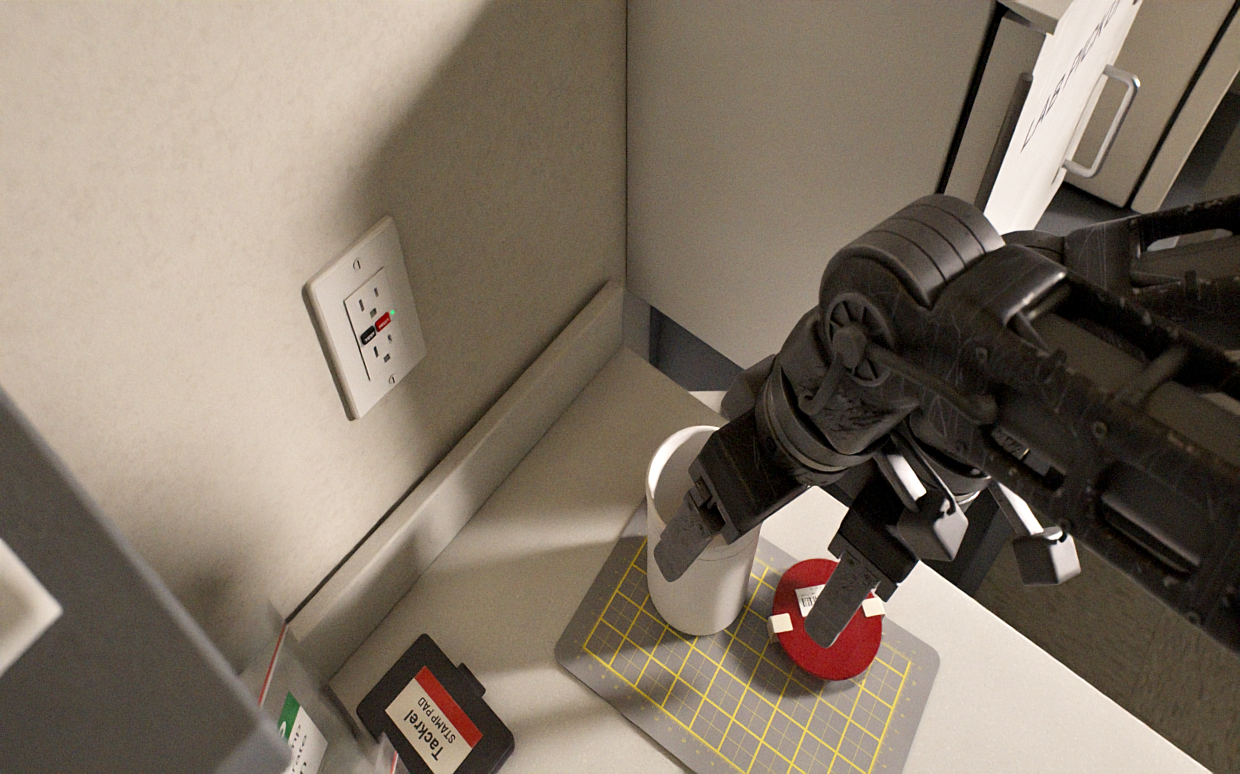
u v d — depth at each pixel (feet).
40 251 1.241
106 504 1.516
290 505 1.913
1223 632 0.945
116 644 0.659
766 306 2.386
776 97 1.977
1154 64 3.160
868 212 1.974
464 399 2.304
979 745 2.094
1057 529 1.573
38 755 0.616
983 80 1.632
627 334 2.986
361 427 1.997
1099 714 2.130
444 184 1.874
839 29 1.776
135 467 1.532
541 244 2.290
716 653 2.223
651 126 2.315
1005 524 4.335
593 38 2.097
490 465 2.422
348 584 2.110
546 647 2.250
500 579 2.360
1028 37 1.536
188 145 1.355
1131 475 0.995
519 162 2.060
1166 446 0.926
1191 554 0.976
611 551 2.398
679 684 2.181
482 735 2.073
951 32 1.621
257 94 1.415
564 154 2.201
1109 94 3.314
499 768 2.074
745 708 2.145
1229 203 1.306
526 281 2.307
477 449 2.326
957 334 1.096
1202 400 0.991
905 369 1.134
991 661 2.207
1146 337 1.072
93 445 1.445
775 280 2.305
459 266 2.039
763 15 1.884
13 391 1.297
